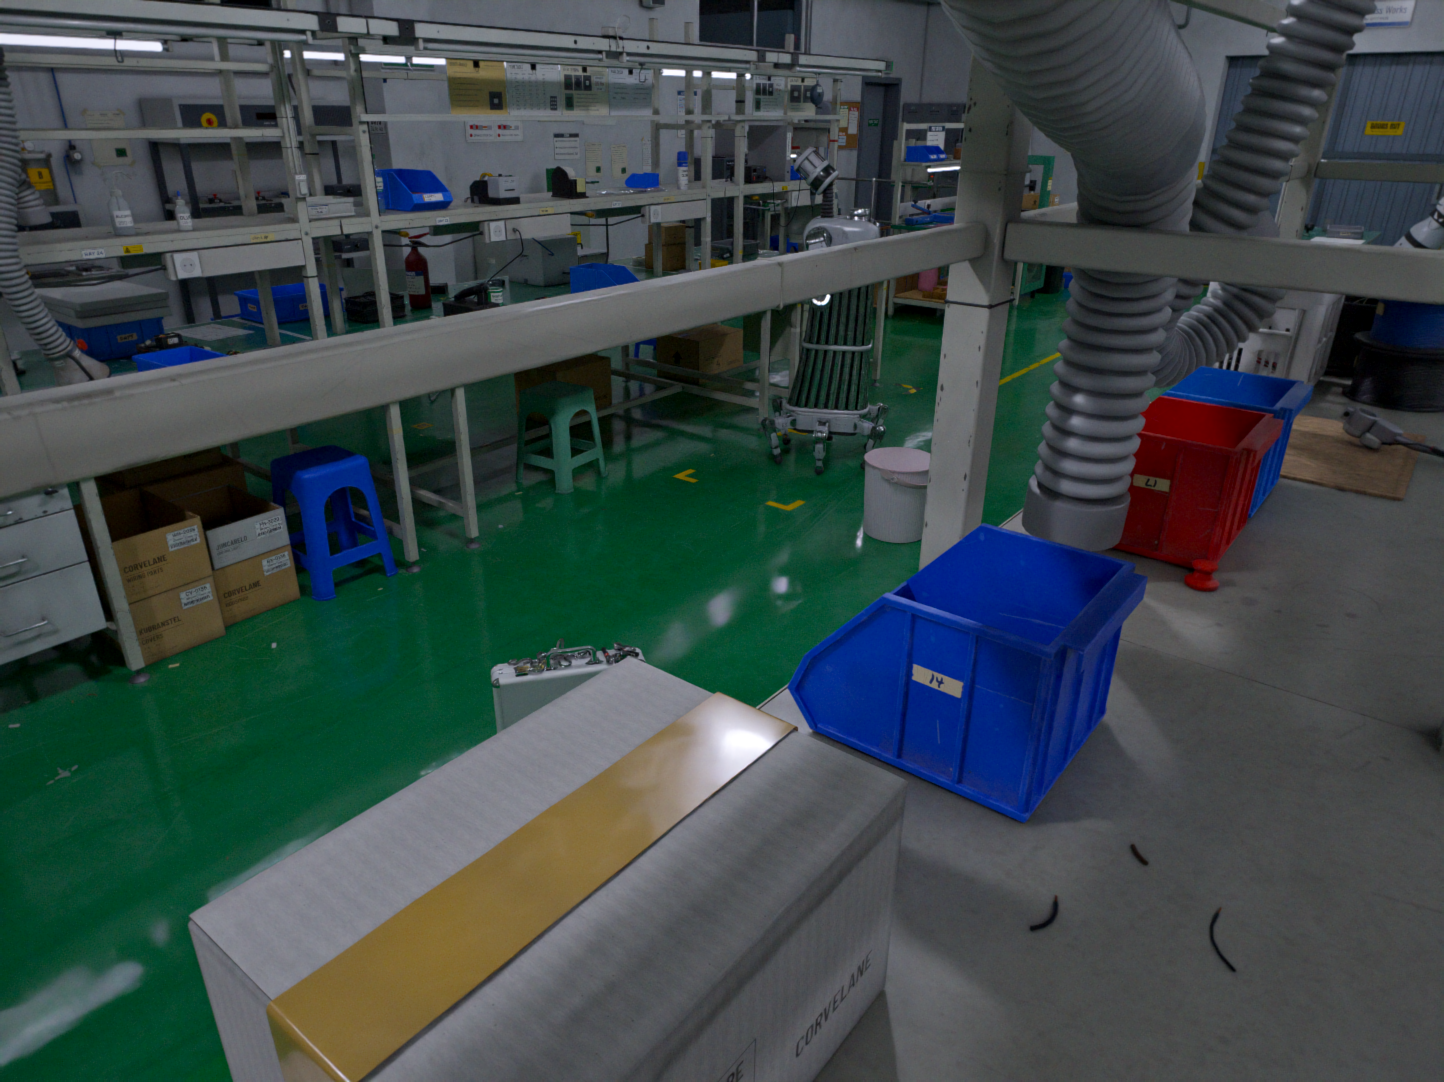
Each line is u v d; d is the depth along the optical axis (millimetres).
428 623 3483
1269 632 816
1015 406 6112
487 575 3844
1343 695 729
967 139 732
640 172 9201
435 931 346
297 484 3515
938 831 587
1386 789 628
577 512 4450
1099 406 811
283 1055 322
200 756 2762
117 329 3737
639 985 327
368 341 356
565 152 8422
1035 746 571
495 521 4345
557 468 4631
